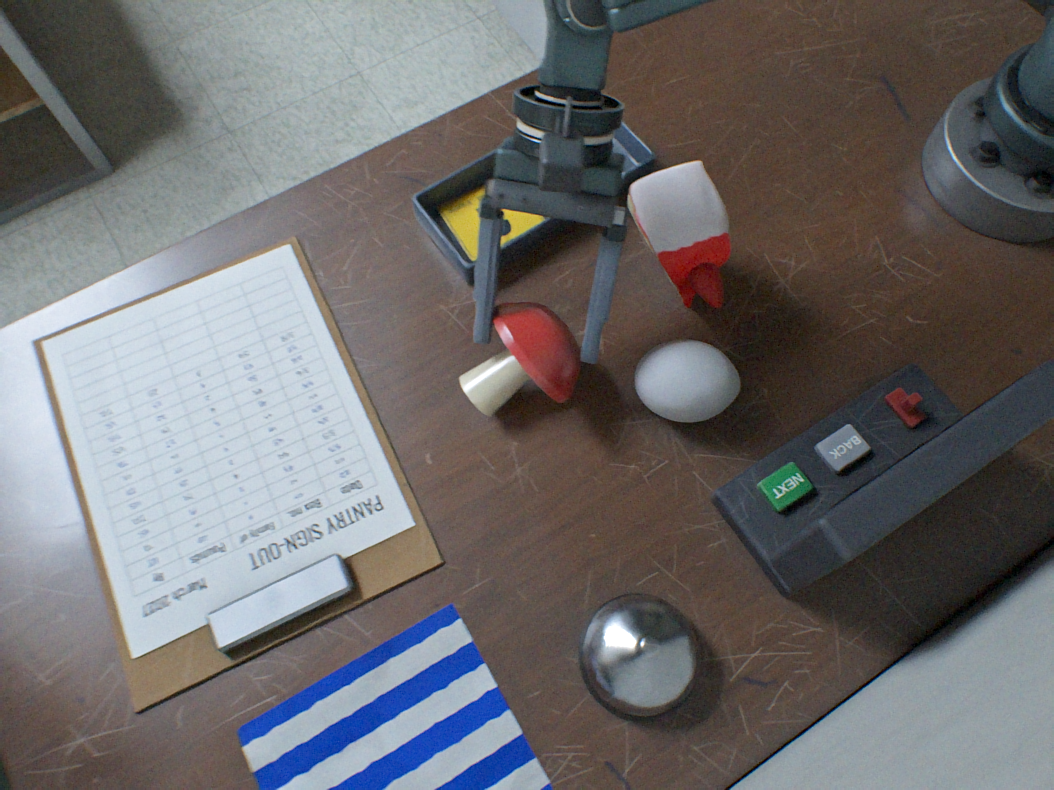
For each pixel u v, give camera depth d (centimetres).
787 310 67.9
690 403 59.2
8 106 147.7
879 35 80.2
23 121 171.8
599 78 48.9
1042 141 62.6
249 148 168.8
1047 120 62.7
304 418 63.6
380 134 170.2
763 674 56.4
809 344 66.6
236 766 54.1
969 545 60.0
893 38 80.0
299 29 182.1
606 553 59.8
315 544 59.6
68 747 54.6
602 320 57.3
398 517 60.4
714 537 60.2
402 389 65.1
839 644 57.2
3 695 55.9
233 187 164.8
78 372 65.2
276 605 56.7
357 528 60.1
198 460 62.2
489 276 56.9
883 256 70.0
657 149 74.6
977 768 29.4
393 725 55.0
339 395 64.3
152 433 63.1
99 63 178.2
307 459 62.2
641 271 69.4
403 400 64.7
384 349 66.5
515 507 61.2
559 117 47.9
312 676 56.4
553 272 69.4
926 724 38.6
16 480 62.1
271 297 67.9
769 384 65.2
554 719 55.3
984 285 68.8
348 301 68.3
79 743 54.7
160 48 179.9
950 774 30.6
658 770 54.0
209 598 58.1
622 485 61.8
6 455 62.9
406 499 61.1
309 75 176.7
